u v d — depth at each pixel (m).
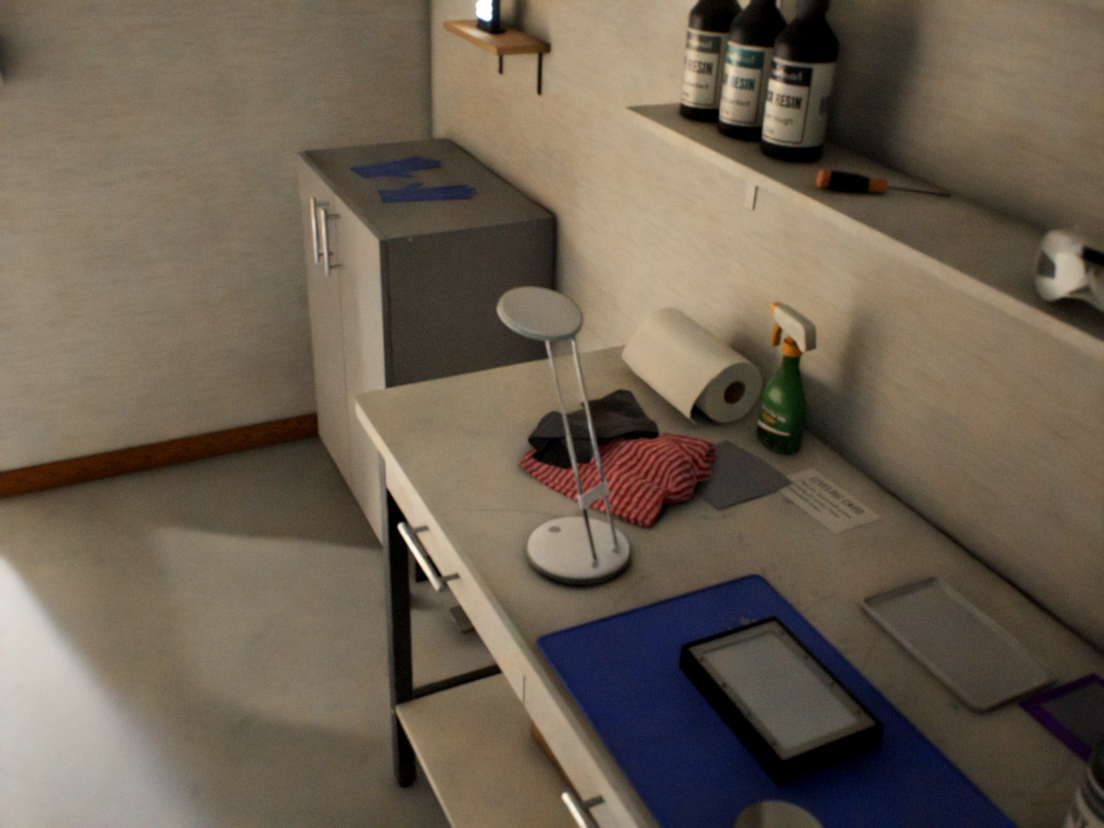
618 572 1.429
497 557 1.465
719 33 1.626
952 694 1.268
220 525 3.027
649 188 2.123
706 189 1.946
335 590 2.800
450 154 2.915
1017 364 1.385
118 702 2.434
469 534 1.508
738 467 1.685
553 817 1.907
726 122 1.611
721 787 1.134
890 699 1.258
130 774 2.259
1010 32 1.302
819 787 1.138
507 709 2.128
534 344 2.650
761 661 1.263
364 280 2.512
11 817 2.155
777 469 1.685
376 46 2.983
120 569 2.843
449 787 1.956
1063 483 1.355
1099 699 1.267
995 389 1.426
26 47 2.620
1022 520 1.426
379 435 1.731
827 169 1.405
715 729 1.204
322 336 3.018
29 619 2.662
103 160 2.813
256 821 2.168
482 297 2.524
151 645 2.598
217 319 3.145
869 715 1.187
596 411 1.797
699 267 2.014
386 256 2.373
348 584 2.823
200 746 2.331
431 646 2.629
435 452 1.692
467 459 1.678
